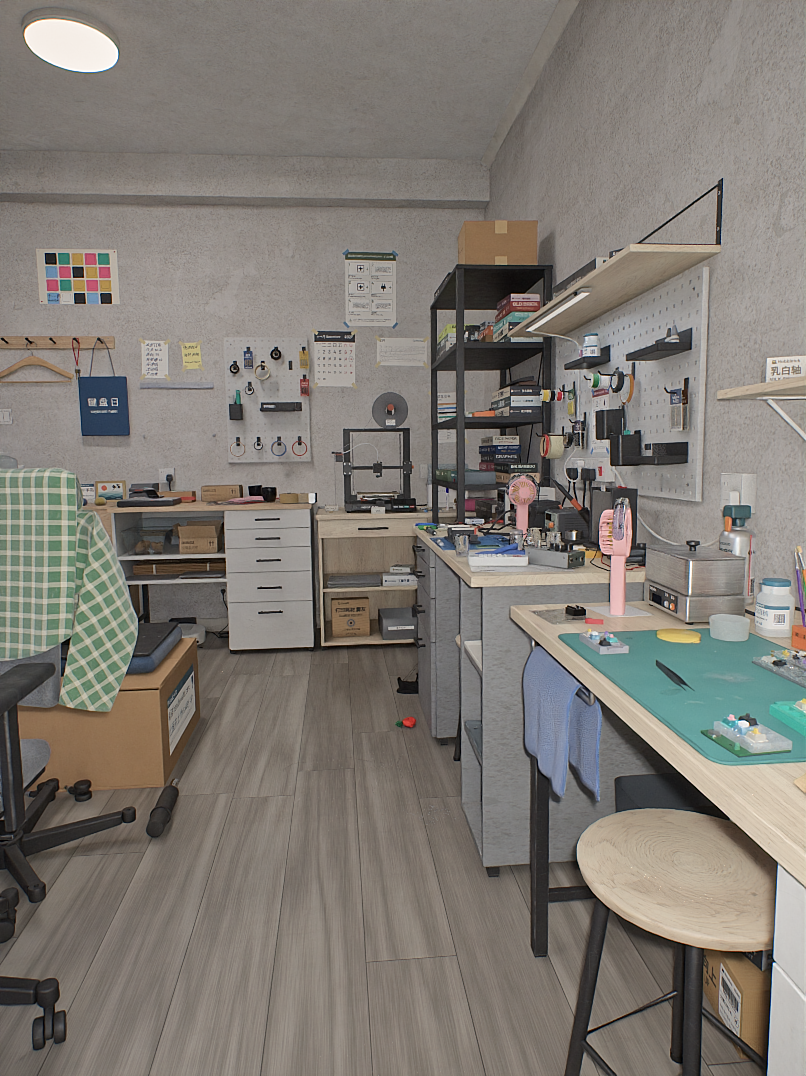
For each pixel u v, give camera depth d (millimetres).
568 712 1102
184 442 4105
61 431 4039
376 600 4285
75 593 1370
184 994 1364
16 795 1218
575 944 1487
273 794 2170
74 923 1578
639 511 2098
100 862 1816
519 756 1697
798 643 1063
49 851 1871
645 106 1995
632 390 2027
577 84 2532
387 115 3410
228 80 3074
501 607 1651
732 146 1570
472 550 2070
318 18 2648
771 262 1441
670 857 1006
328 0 2545
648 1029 1266
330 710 2882
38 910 1626
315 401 4144
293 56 2897
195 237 3985
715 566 1205
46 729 2177
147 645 2400
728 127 1584
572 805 1723
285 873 1756
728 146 1586
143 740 2208
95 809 2092
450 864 1785
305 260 4050
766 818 575
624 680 920
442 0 2554
